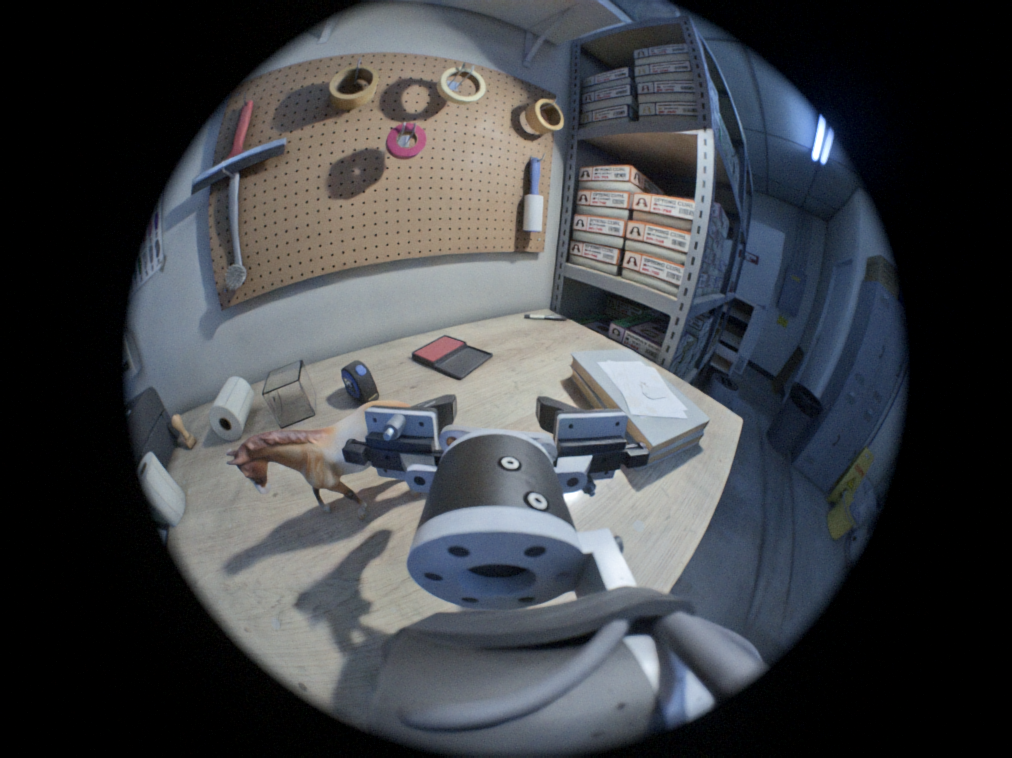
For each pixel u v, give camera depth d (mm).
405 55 166
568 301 905
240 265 221
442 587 53
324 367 436
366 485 236
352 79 148
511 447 87
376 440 112
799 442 1063
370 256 425
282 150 163
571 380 465
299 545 140
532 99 389
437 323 632
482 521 50
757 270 1792
